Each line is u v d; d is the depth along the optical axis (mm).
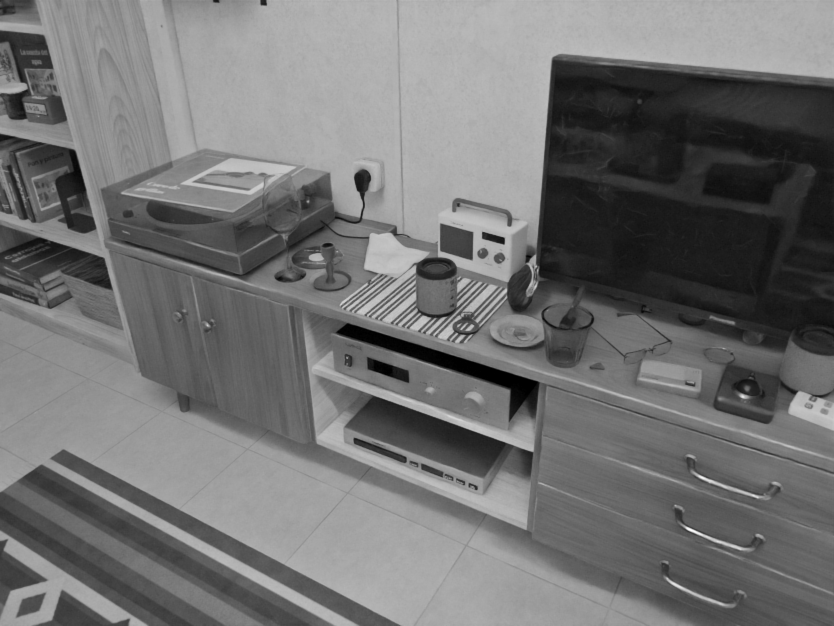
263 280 1550
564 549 1403
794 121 1061
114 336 2245
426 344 1345
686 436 1140
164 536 1645
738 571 1207
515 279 1428
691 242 1228
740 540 1177
